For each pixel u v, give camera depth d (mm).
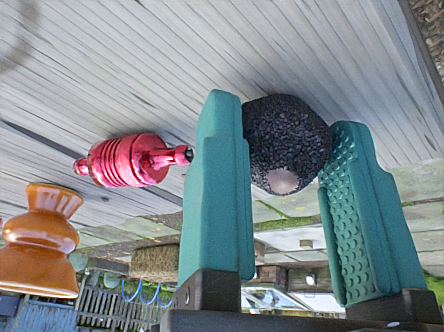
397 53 122
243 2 109
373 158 136
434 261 3521
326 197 148
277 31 118
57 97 167
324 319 85
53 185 277
